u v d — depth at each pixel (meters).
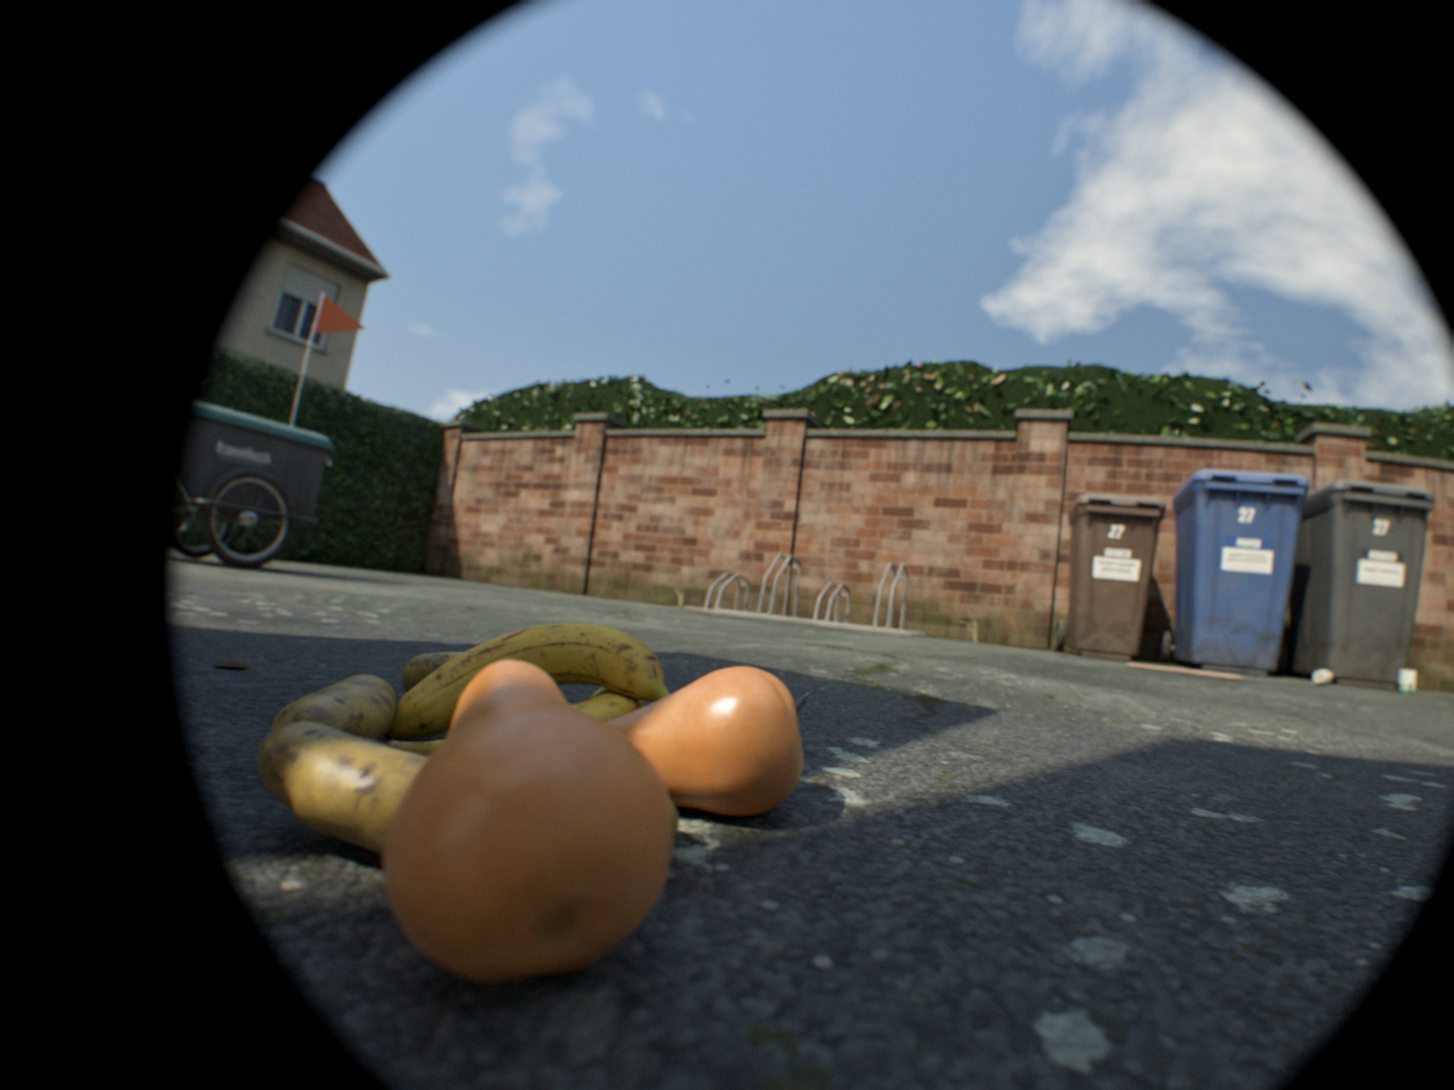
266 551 2.037
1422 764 0.534
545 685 0.181
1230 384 4.004
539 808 0.114
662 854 0.135
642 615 2.295
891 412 4.767
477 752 0.121
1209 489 2.806
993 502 3.990
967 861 0.242
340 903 0.143
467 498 5.550
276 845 0.163
